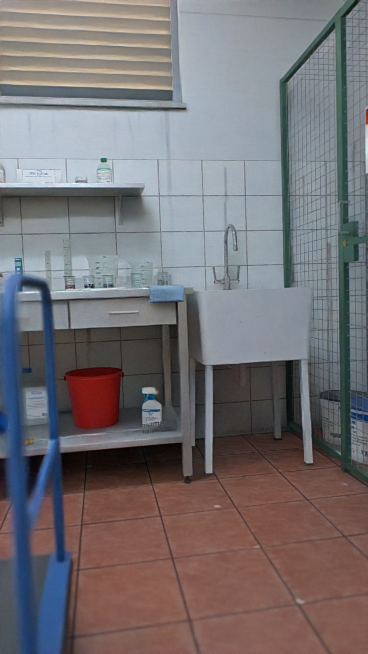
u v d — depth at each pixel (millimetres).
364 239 1915
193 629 1215
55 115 2554
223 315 2160
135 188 2452
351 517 1774
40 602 1029
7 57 2555
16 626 957
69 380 2294
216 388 2794
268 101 2739
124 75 2657
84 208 2608
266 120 2744
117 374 2311
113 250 2648
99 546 1634
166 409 2617
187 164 2685
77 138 2580
